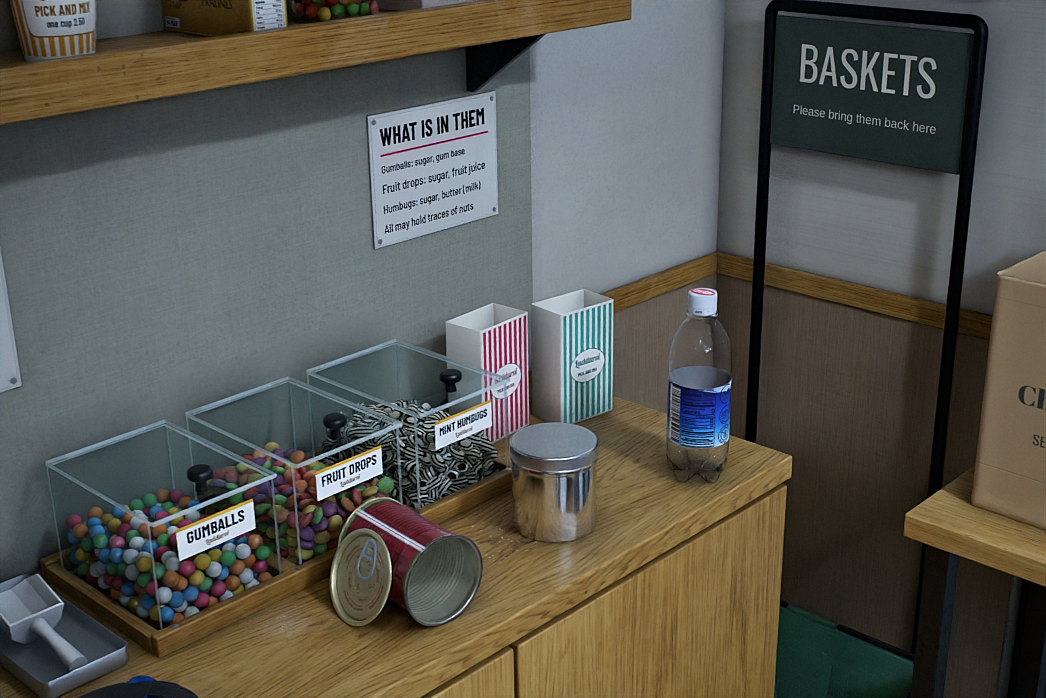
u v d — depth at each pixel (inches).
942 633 63.47
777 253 83.02
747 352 86.37
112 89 45.11
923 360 77.77
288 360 61.82
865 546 84.11
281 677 47.85
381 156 62.78
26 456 53.34
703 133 82.20
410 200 64.75
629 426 67.40
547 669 53.84
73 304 53.26
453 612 51.30
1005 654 79.75
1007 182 71.69
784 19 76.55
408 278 66.05
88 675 47.49
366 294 64.32
